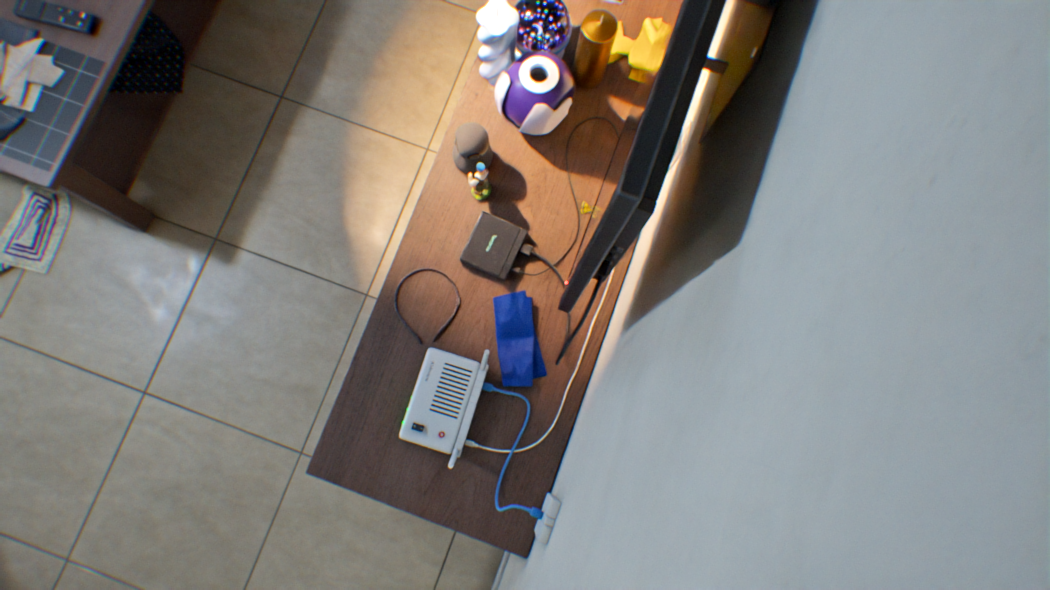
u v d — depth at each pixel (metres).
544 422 1.350
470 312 1.387
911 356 0.267
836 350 0.333
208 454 1.868
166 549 1.824
